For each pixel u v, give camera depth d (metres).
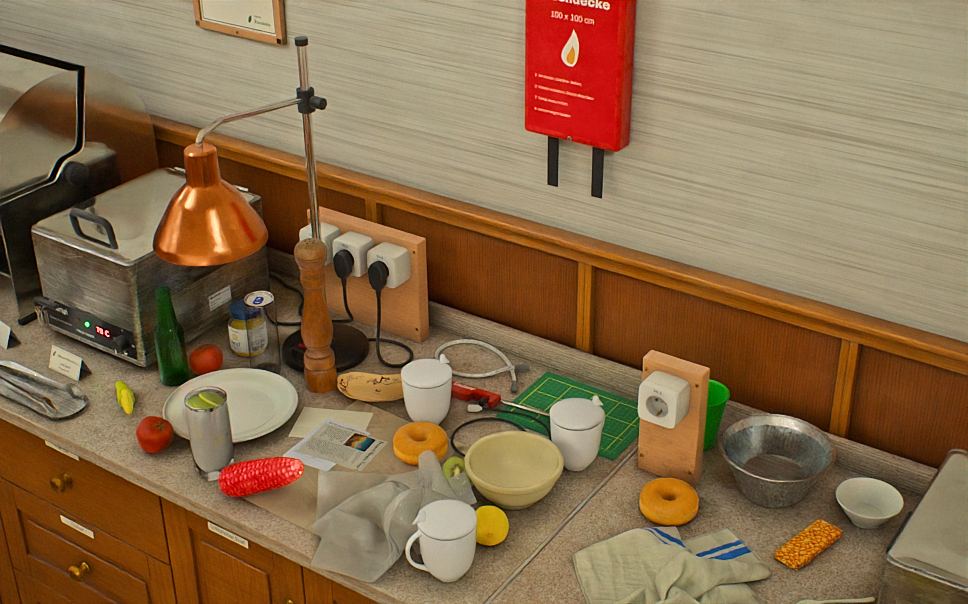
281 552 2.035
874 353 2.093
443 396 2.249
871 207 2.001
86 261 2.413
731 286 2.164
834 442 2.165
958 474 1.811
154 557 2.312
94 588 2.500
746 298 2.151
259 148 2.715
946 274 1.975
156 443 2.204
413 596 1.913
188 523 2.196
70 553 2.489
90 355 2.521
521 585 1.931
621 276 2.323
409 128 2.479
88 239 2.416
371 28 2.432
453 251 2.534
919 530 1.707
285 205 2.759
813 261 2.096
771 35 1.981
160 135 2.878
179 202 2.097
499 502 2.052
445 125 2.424
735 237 2.162
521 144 2.340
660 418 2.047
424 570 1.963
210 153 2.079
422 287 2.498
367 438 2.262
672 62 2.097
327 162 2.643
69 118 2.608
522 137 2.333
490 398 2.338
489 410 2.339
